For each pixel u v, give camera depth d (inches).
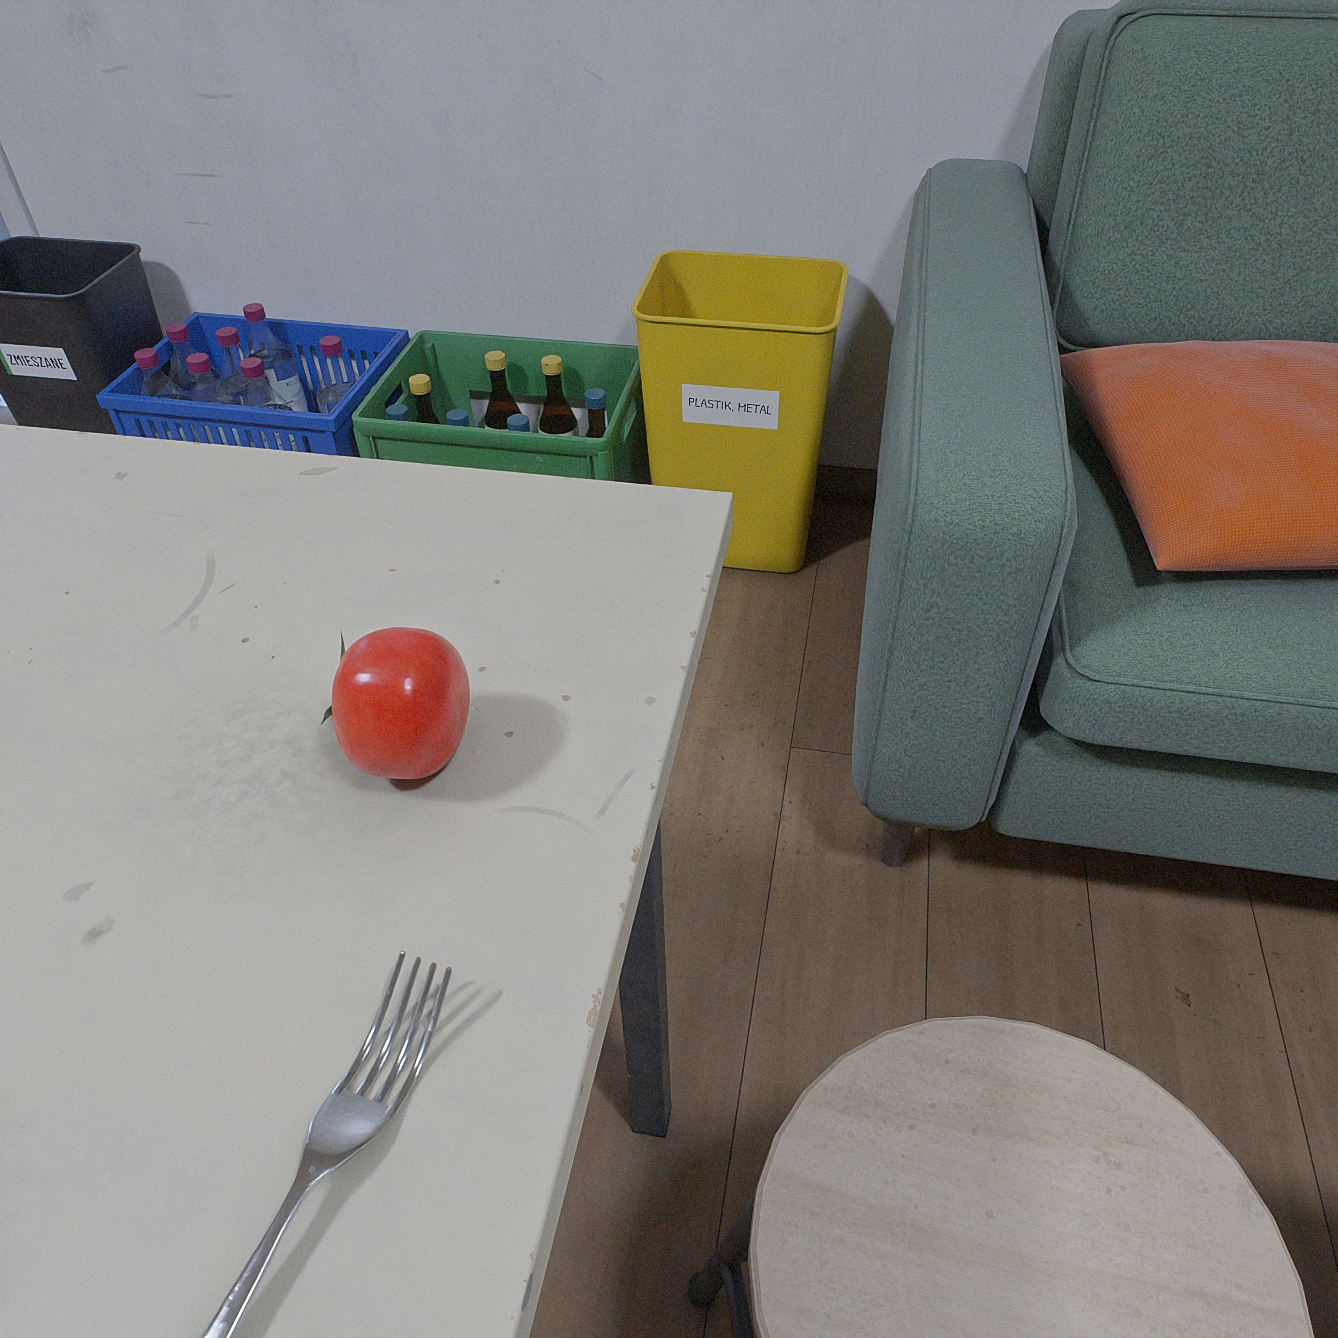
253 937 16.72
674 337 59.02
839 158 60.94
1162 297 50.87
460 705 18.50
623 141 62.49
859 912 50.93
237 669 21.16
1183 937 49.69
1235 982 47.99
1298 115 45.80
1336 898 51.11
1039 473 35.75
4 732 20.01
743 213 64.01
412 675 17.43
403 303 72.19
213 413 65.51
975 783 44.09
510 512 24.90
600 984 16.04
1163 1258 23.29
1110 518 44.61
